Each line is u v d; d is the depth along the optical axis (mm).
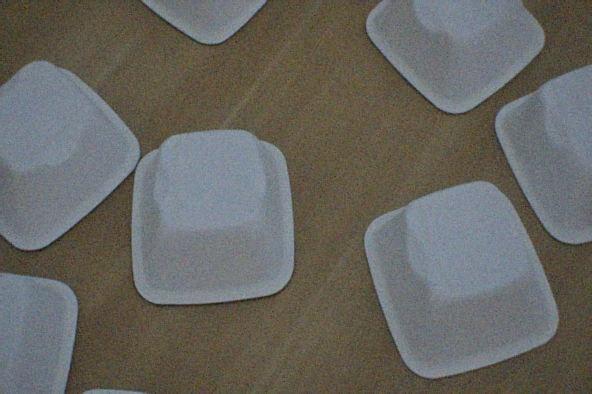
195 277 442
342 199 470
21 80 473
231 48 514
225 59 511
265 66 509
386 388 425
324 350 434
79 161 461
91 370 430
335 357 432
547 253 456
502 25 492
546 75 504
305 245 459
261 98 499
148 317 442
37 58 512
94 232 463
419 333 427
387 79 504
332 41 516
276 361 431
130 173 478
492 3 495
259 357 432
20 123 464
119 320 441
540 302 432
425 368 428
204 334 438
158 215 438
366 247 457
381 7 525
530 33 508
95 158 466
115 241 460
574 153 451
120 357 433
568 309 443
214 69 508
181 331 438
